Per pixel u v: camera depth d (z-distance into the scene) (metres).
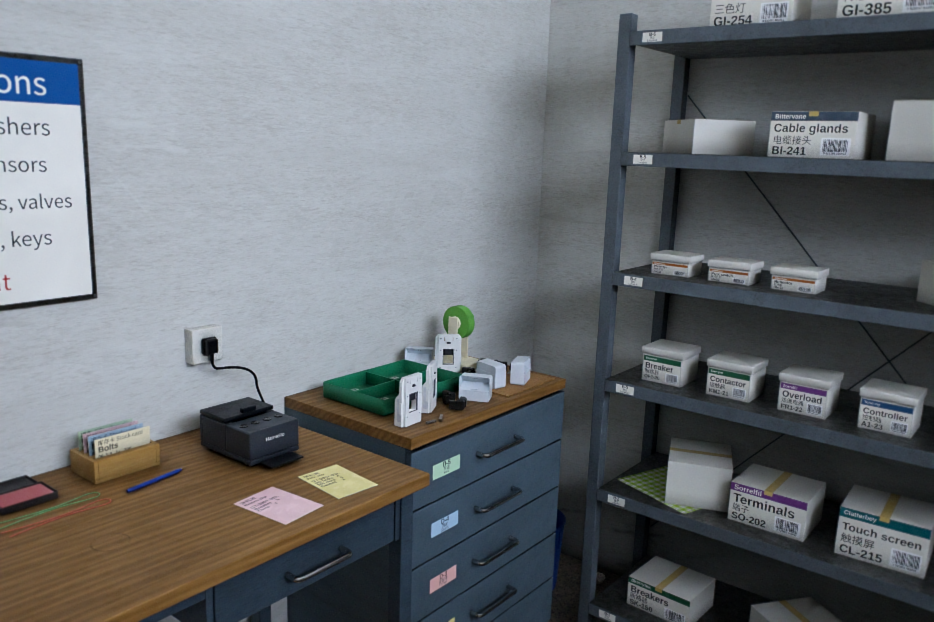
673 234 2.754
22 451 1.697
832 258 2.474
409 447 1.958
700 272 2.446
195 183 1.920
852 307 2.038
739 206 2.629
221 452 1.847
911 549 2.107
